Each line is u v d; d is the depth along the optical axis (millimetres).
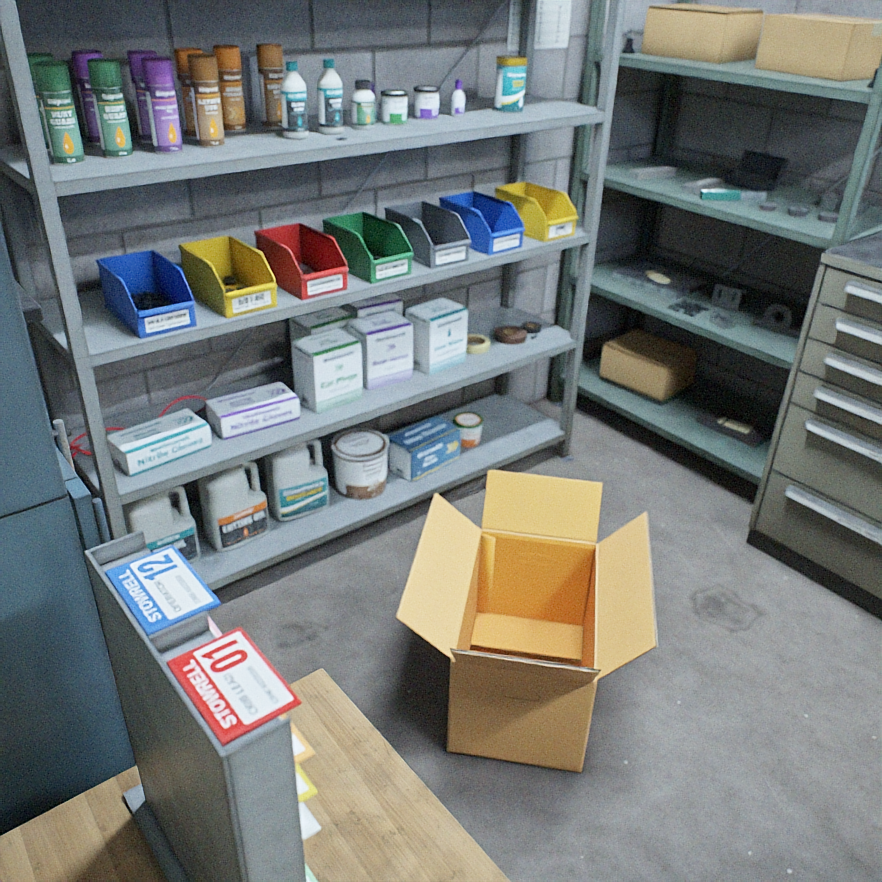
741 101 3047
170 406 2443
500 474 2282
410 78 2537
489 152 2855
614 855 1807
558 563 2287
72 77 1964
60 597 811
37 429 725
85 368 1858
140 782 879
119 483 2094
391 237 2377
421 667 2259
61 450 1022
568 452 3197
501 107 2462
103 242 2170
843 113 2776
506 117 2411
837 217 2378
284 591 2507
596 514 2242
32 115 1583
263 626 2377
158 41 2049
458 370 2701
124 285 1906
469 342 2887
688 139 3262
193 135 2039
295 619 2405
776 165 2909
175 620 639
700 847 1828
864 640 2395
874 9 2608
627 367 3333
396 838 832
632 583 1973
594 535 2239
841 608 2510
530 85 2784
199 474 2172
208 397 2497
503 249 2542
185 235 2301
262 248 2257
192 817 668
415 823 847
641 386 3316
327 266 2284
